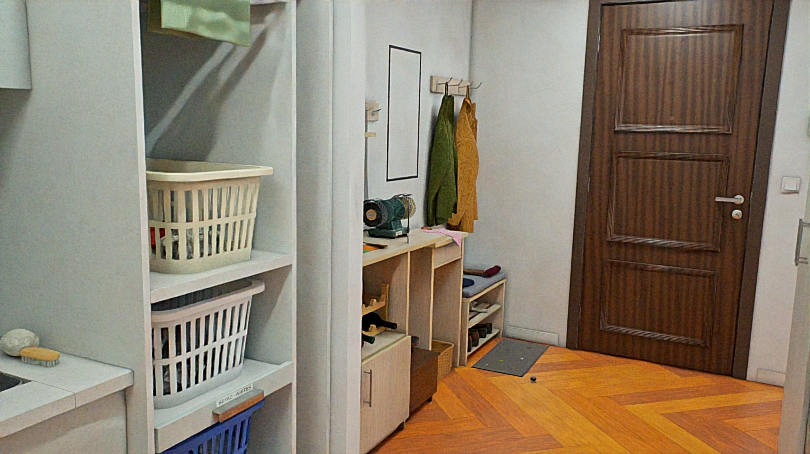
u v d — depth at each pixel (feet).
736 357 13.019
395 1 11.627
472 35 14.661
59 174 4.867
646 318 13.728
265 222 6.186
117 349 4.825
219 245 5.430
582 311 14.330
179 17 4.874
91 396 4.482
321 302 6.714
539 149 14.301
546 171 14.293
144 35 6.572
